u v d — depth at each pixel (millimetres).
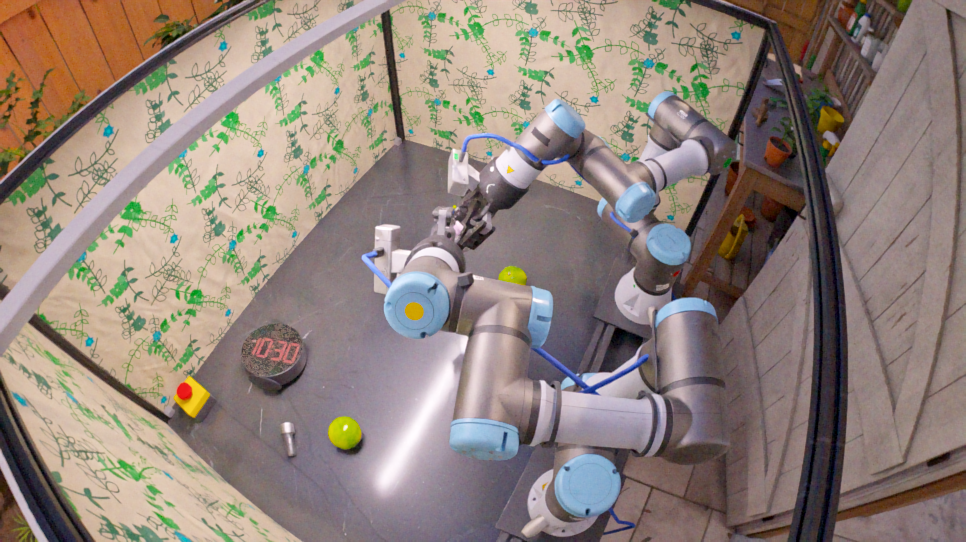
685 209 1069
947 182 561
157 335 738
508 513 685
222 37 631
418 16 993
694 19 701
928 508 1214
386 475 767
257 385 841
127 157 554
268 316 976
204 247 804
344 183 1200
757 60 675
